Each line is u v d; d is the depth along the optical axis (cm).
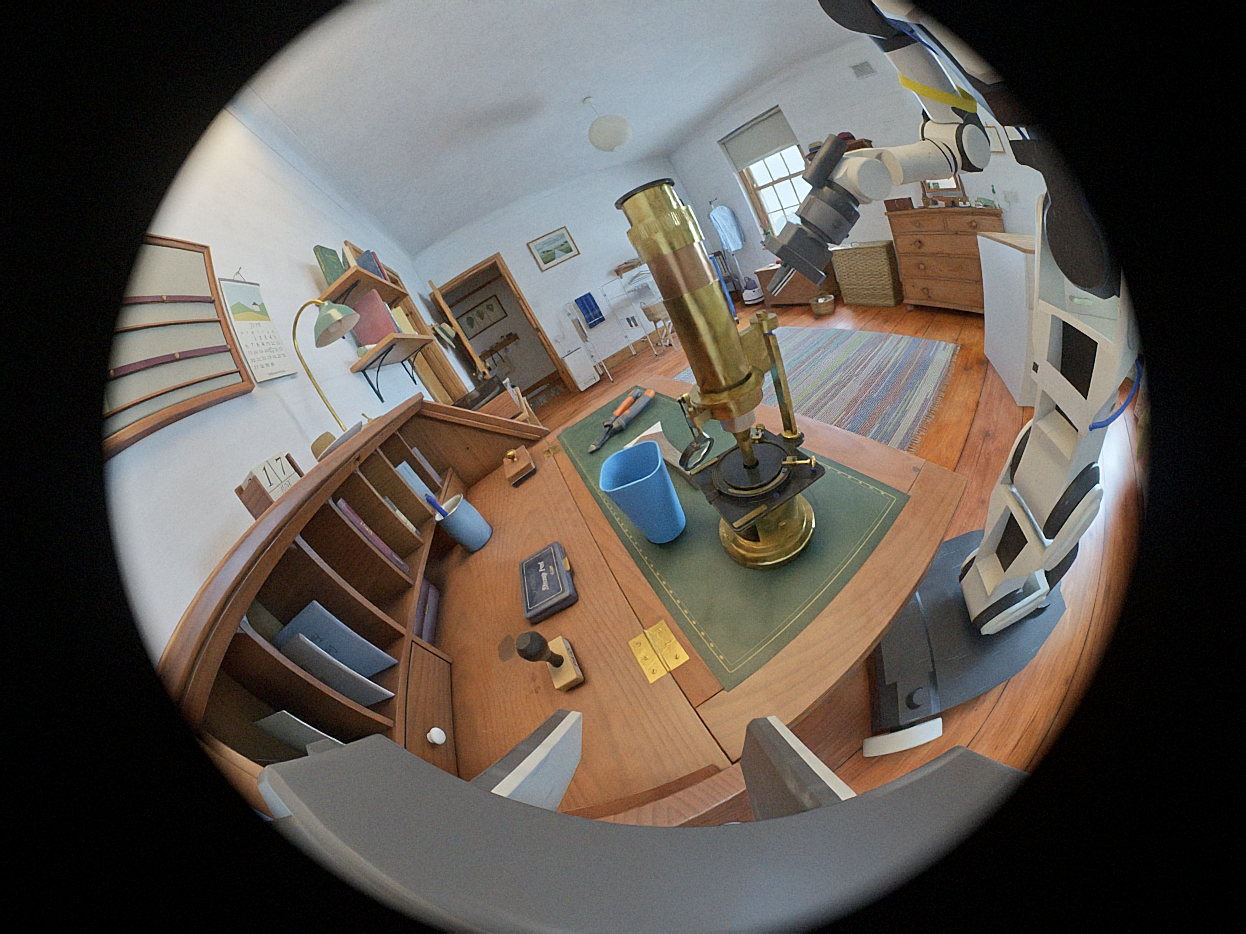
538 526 46.0
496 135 140.2
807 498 27.7
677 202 13.5
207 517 12.6
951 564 46.3
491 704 22.2
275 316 38.8
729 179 288.6
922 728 22.2
